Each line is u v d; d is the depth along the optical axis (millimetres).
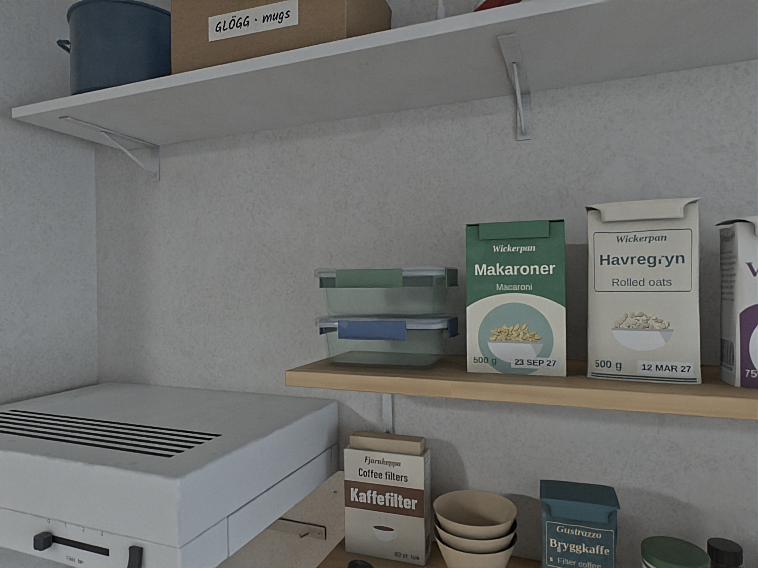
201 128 967
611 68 716
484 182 830
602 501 622
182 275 1062
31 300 1015
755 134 694
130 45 841
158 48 865
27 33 1012
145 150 1096
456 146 846
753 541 699
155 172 1081
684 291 584
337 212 928
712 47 655
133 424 770
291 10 709
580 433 779
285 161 968
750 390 547
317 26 699
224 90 779
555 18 578
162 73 870
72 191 1100
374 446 821
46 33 1049
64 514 618
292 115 899
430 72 722
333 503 930
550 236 644
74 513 611
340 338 714
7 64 976
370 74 726
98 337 1152
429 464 821
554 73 731
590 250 628
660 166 736
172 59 780
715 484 715
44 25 1045
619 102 755
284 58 690
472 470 841
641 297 603
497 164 822
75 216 1106
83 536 607
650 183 741
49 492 627
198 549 581
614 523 616
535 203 801
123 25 838
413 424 878
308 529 946
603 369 620
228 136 1016
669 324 590
